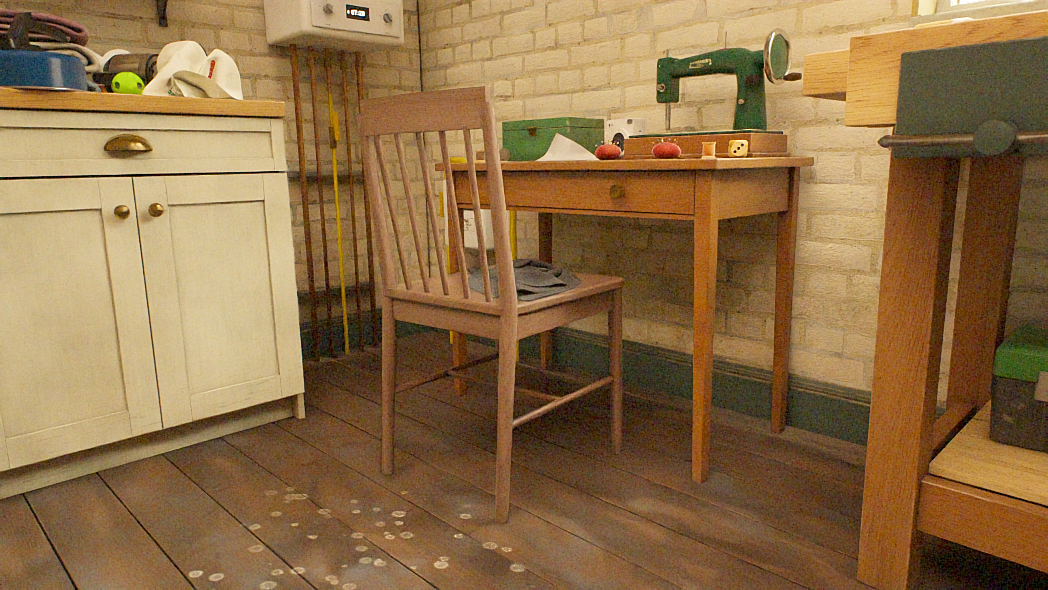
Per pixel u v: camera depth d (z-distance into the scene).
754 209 1.612
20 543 1.372
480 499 1.520
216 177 1.752
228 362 1.839
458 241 1.407
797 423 1.885
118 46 2.093
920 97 0.868
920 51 0.861
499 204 1.302
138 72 1.825
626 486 1.569
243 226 1.824
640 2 2.069
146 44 2.146
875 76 0.914
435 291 1.536
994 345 1.425
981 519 1.070
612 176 1.631
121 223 1.612
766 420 1.950
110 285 1.618
